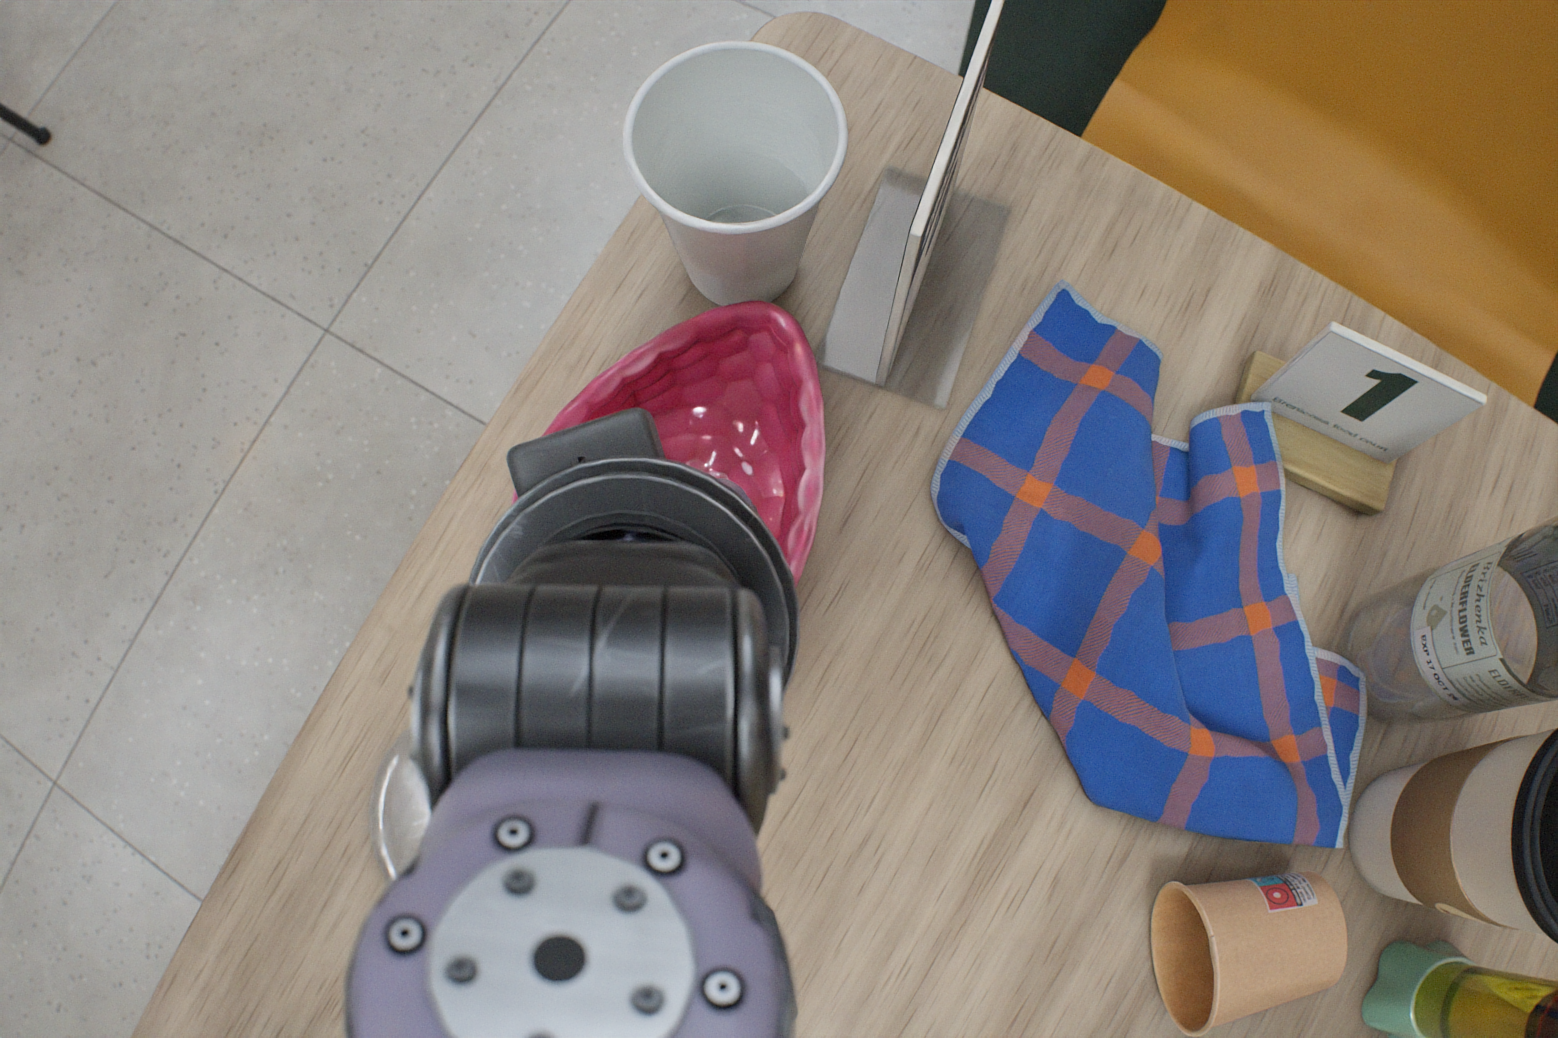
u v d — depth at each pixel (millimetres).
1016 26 1050
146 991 1150
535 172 1374
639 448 261
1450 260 836
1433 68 745
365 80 1408
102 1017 1141
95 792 1202
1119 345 526
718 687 158
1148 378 517
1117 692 467
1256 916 426
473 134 1387
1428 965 438
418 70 1410
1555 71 681
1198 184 875
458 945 118
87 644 1241
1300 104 835
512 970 116
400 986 116
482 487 520
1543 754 337
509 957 117
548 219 1359
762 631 166
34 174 1387
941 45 1415
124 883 1178
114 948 1160
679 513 242
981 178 555
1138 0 931
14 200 1378
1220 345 535
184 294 1341
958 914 477
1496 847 351
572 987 115
